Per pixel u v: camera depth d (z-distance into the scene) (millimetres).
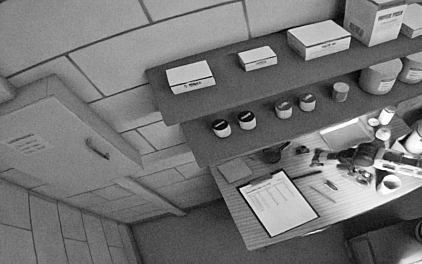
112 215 1859
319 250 1814
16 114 666
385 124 1372
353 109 972
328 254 1783
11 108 669
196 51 807
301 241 1881
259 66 731
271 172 1341
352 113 964
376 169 1248
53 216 1317
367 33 688
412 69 915
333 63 705
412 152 1145
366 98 989
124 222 2074
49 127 750
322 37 686
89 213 1687
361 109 966
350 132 1386
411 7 747
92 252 1456
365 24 672
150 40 727
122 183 1355
